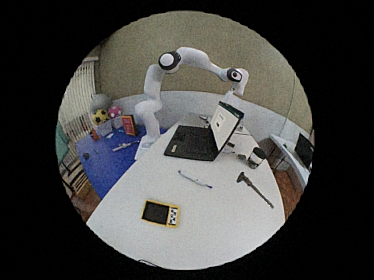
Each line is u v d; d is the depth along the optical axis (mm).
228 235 106
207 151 401
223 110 391
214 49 487
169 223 136
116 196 184
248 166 324
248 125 837
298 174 187
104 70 852
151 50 611
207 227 140
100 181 402
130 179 257
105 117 958
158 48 587
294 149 395
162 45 556
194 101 912
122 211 148
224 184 261
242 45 338
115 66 793
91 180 370
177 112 1058
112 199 169
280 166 894
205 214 175
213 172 312
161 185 258
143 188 237
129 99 1144
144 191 228
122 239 70
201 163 355
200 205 202
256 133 843
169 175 297
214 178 287
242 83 354
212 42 435
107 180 434
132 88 1016
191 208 194
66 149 349
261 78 480
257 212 139
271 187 199
